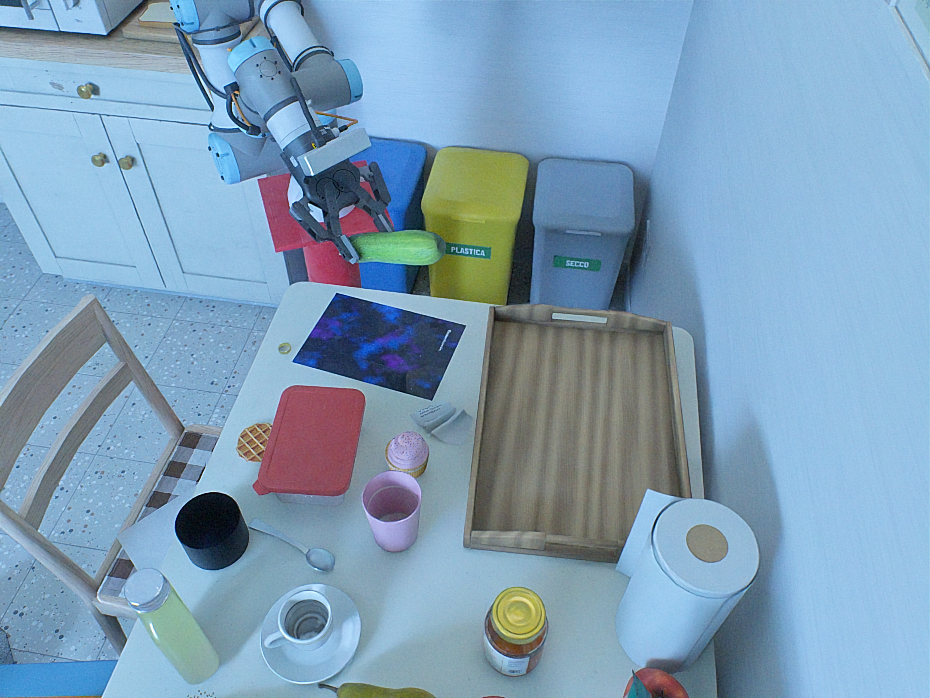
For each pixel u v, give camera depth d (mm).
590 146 2120
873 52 692
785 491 777
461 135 2158
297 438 1004
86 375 2114
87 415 1238
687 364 1194
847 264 692
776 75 1003
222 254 2094
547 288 2122
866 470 603
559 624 908
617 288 2399
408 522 906
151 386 1359
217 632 893
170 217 2019
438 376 1167
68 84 1751
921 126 582
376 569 951
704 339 1232
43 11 1623
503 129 2122
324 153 901
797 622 701
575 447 1073
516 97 2042
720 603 720
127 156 1871
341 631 891
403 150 2125
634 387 1150
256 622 902
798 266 825
